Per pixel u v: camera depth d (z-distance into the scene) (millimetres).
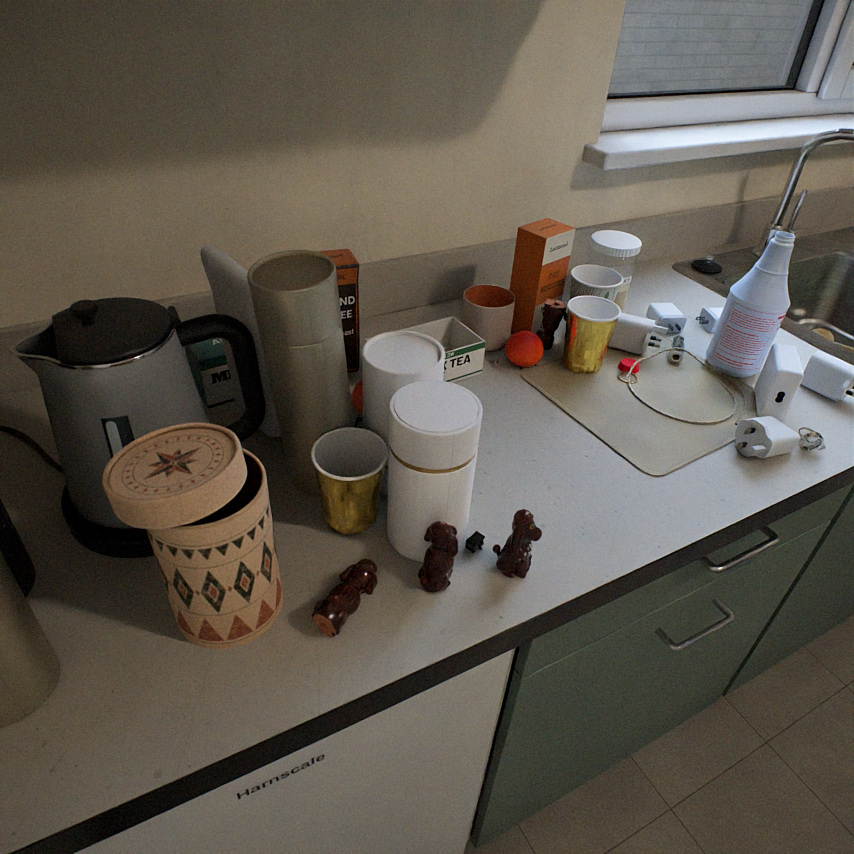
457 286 1121
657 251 1318
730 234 1402
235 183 861
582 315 967
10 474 735
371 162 936
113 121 753
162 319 594
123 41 713
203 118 798
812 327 1465
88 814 460
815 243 1445
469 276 1121
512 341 948
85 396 557
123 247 839
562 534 704
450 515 627
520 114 1008
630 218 1253
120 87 737
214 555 499
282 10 771
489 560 670
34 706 515
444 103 938
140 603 607
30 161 735
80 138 746
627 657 939
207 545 490
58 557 644
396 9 832
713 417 888
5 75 679
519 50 946
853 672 1606
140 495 459
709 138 1184
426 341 693
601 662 898
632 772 1389
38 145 730
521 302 1002
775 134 1246
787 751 1438
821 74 1359
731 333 941
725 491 772
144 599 611
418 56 881
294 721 525
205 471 478
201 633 560
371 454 687
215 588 522
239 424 714
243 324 650
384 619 607
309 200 924
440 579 623
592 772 1228
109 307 601
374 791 746
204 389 832
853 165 1507
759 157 1332
